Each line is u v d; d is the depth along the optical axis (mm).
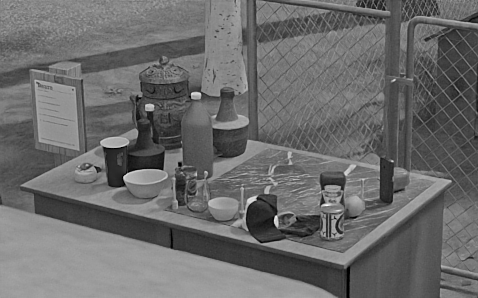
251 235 4427
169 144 5167
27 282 2251
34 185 4862
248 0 6440
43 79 5316
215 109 8725
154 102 5108
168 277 2268
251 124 6662
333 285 4305
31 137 8316
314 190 4760
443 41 8028
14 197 7442
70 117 5301
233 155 5074
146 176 4813
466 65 7997
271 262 4410
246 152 5123
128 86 9198
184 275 2284
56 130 5363
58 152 5396
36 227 2496
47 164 7891
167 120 5106
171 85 5085
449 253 6669
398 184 4712
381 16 6096
